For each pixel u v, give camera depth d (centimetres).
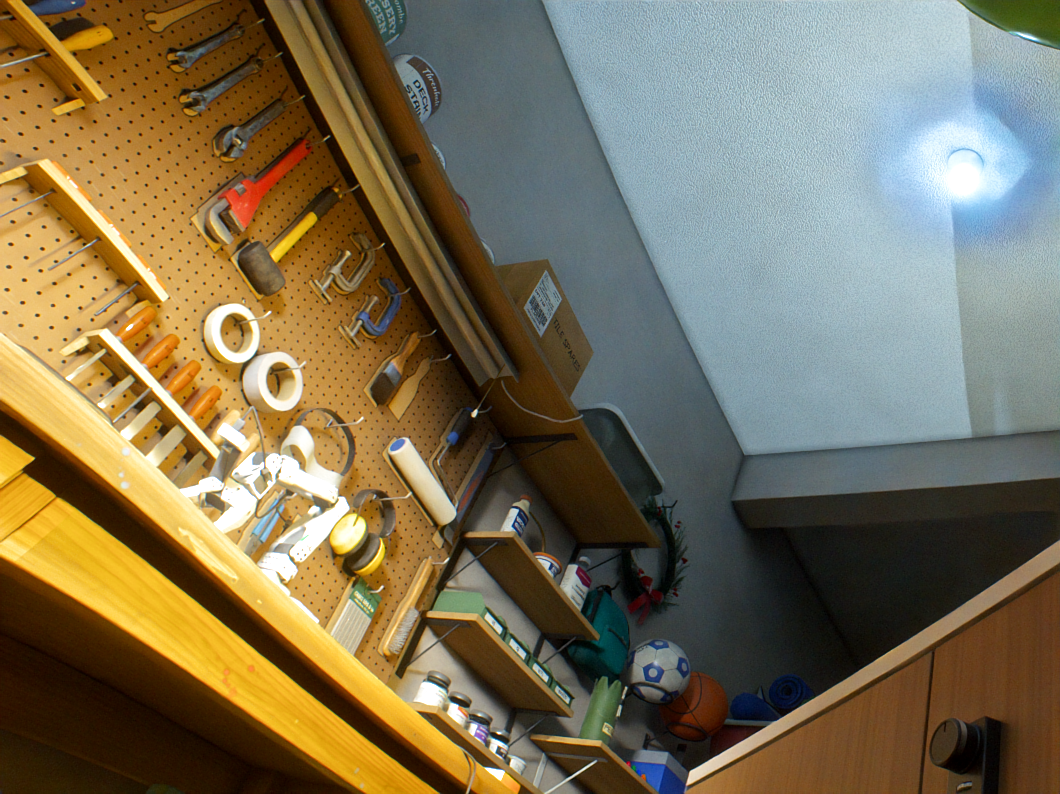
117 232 113.2
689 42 268.9
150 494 72.2
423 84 175.9
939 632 54.7
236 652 82.7
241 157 141.4
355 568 156.0
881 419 369.3
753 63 273.0
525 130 249.7
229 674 81.3
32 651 99.6
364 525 158.1
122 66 118.2
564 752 216.2
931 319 334.4
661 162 297.2
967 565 430.5
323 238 162.9
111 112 116.2
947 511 364.1
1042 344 339.1
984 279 321.5
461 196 193.3
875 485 361.4
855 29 264.6
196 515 76.9
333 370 163.0
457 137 217.3
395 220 180.0
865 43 267.4
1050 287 322.1
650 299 320.8
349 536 153.7
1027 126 282.6
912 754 49.4
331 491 113.9
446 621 181.8
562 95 270.9
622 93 280.9
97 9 114.8
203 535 77.3
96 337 108.7
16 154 103.6
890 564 433.7
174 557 77.4
